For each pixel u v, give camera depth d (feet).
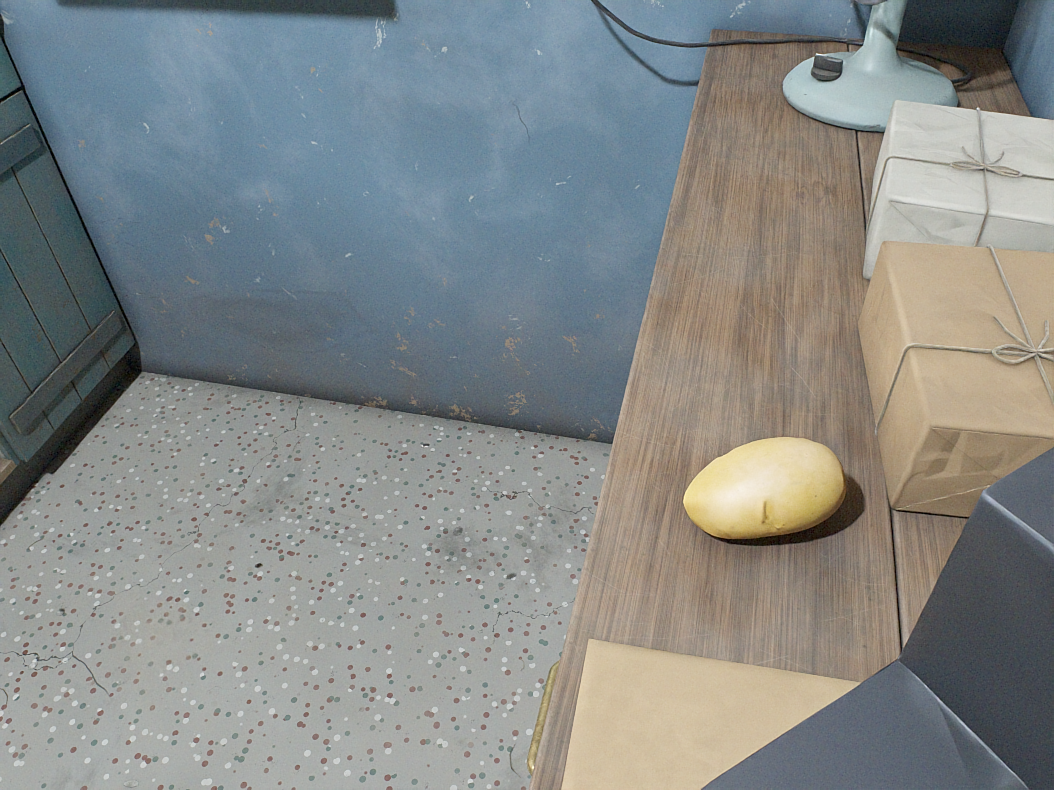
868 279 2.275
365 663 4.565
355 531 5.239
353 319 5.511
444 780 4.083
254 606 4.853
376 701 4.399
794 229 2.469
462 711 4.345
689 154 2.833
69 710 4.398
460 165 4.524
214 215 5.186
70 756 4.211
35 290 5.154
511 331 5.249
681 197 2.623
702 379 1.995
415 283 5.171
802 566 1.595
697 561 1.612
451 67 4.152
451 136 4.416
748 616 1.519
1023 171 2.167
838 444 1.826
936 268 1.854
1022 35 3.260
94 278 5.645
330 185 4.820
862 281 2.267
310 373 5.981
